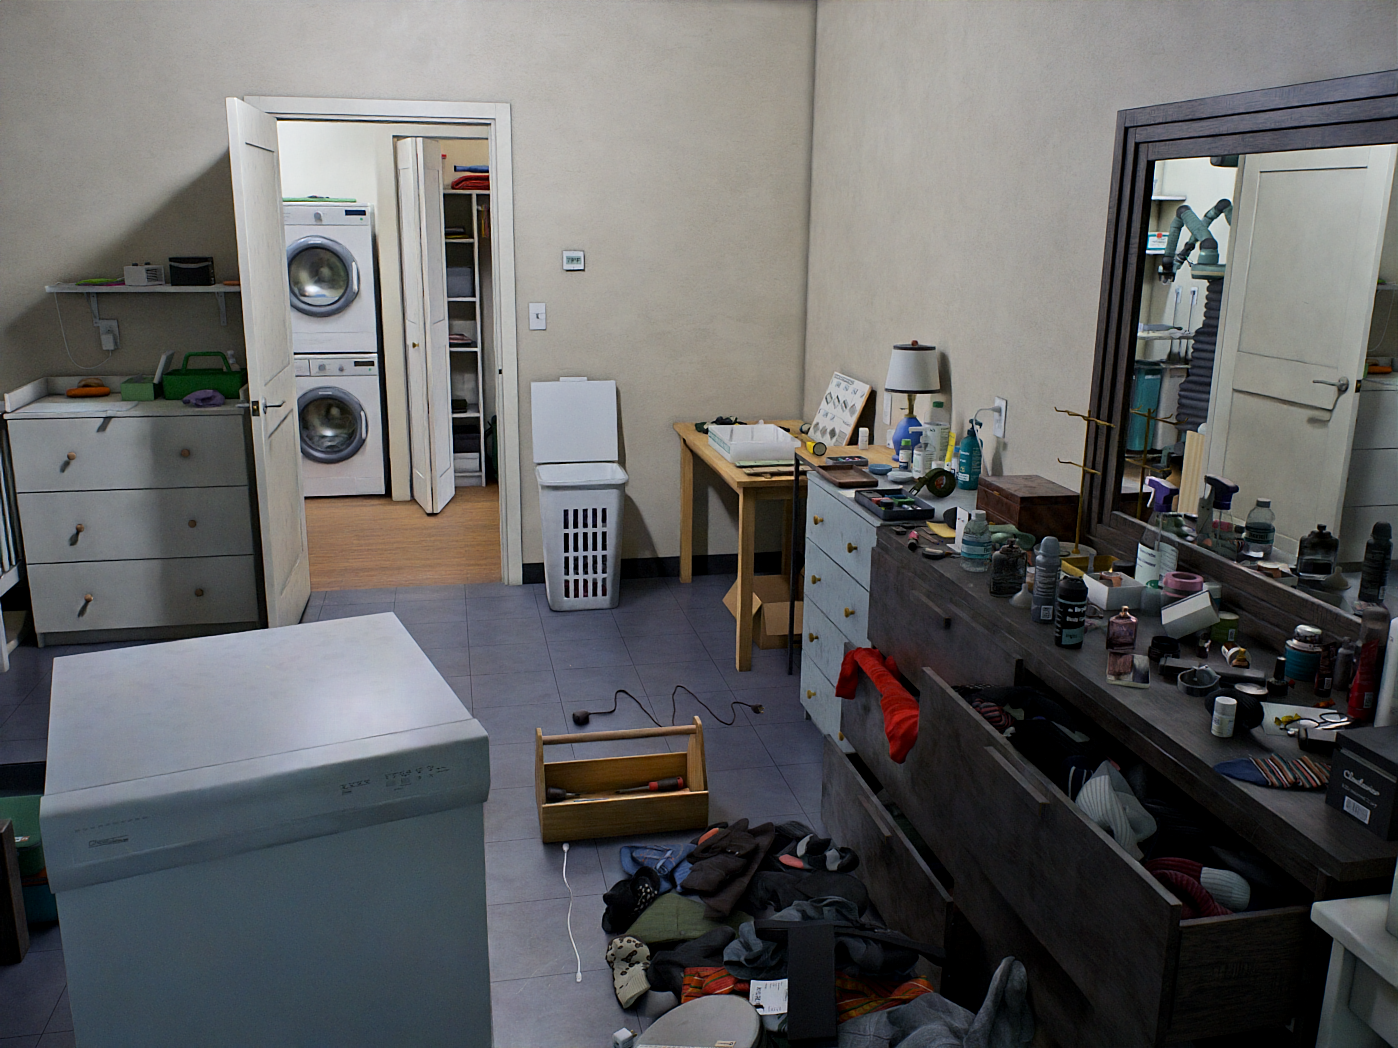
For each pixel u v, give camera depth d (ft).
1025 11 10.774
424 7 15.626
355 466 22.985
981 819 6.767
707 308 17.369
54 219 15.367
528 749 12.354
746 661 14.491
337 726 6.077
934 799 7.436
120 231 15.557
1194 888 5.237
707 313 17.387
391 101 15.785
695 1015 7.539
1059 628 7.427
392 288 21.904
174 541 15.013
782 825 10.361
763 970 8.077
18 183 15.183
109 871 5.356
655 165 16.719
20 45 14.812
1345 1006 4.881
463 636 15.618
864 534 10.837
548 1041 8.006
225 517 15.066
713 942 8.601
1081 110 9.904
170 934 5.617
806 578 12.684
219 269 15.911
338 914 5.978
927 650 9.141
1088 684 6.945
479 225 24.136
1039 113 10.596
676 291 17.216
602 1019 8.231
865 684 9.936
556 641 15.474
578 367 17.203
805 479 13.956
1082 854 5.666
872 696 9.779
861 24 14.917
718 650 15.219
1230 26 8.010
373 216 23.130
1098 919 5.549
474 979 6.421
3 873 8.578
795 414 18.041
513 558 17.663
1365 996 4.776
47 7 14.770
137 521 14.863
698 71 16.522
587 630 15.894
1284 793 5.579
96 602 15.005
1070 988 6.501
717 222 17.090
